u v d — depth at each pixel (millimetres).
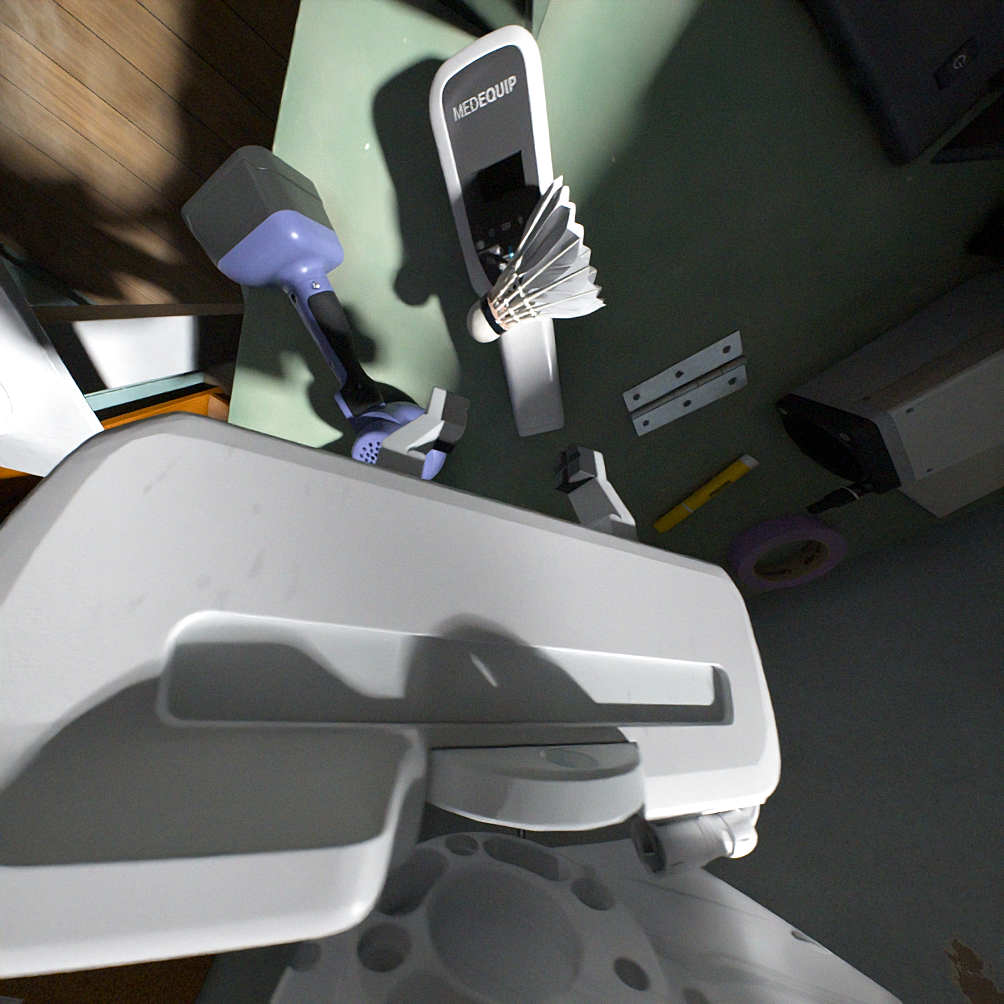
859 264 203
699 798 69
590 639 74
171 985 570
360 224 222
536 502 367
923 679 298
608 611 80
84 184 781
